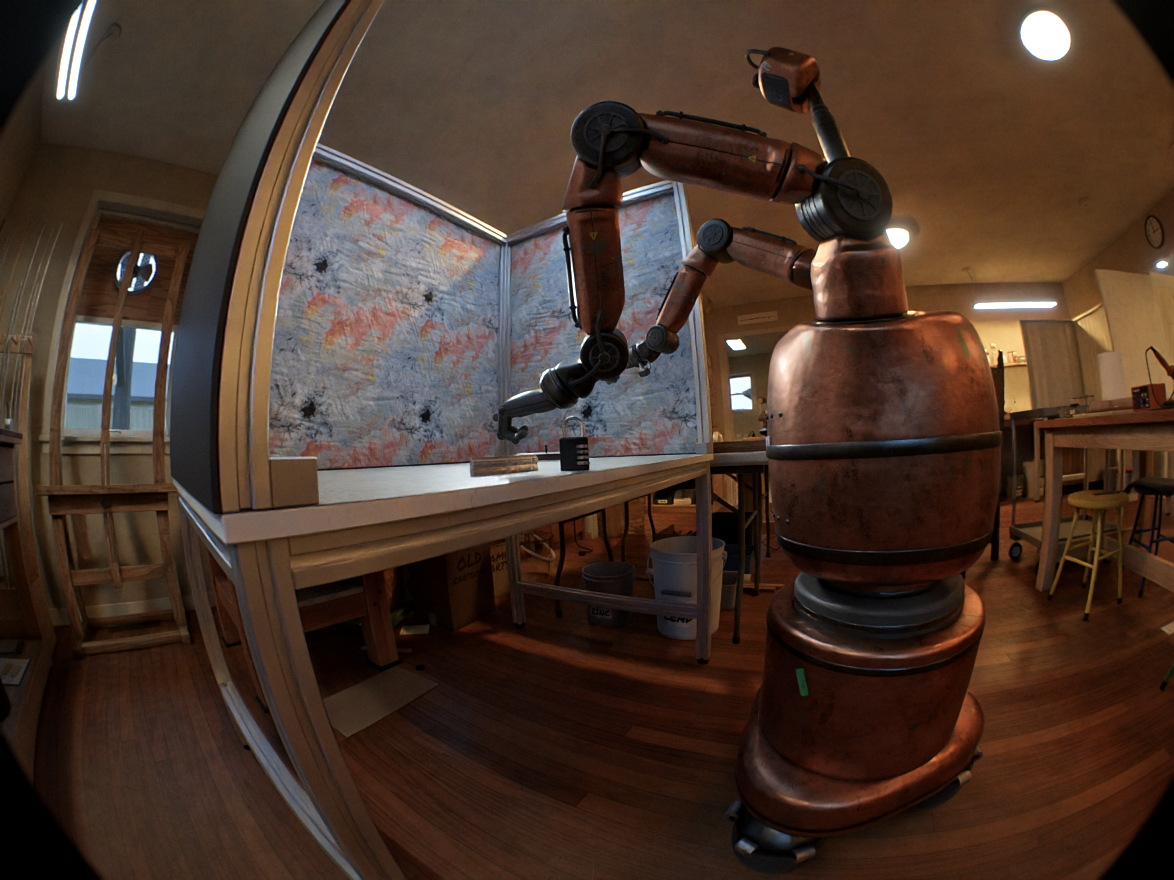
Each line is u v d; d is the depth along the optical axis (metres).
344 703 0.922
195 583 0.591
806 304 4.286
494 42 1.128
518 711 1.017
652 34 1.134
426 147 1.748
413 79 1.243
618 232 0.500
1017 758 0.358
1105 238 1.355
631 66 1.329
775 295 4.325
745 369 7.607
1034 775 0.276
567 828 0.564
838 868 0.340
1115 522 1.123
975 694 0.661
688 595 1.436
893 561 0.407
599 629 1.622
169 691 0.622
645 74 1.379
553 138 1.831
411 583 1.690
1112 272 1.043
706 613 1.258
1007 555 1.518
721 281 3.969
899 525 0.402
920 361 0.391
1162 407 0.307
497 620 1.725
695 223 2.811
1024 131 0.972
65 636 0.447
